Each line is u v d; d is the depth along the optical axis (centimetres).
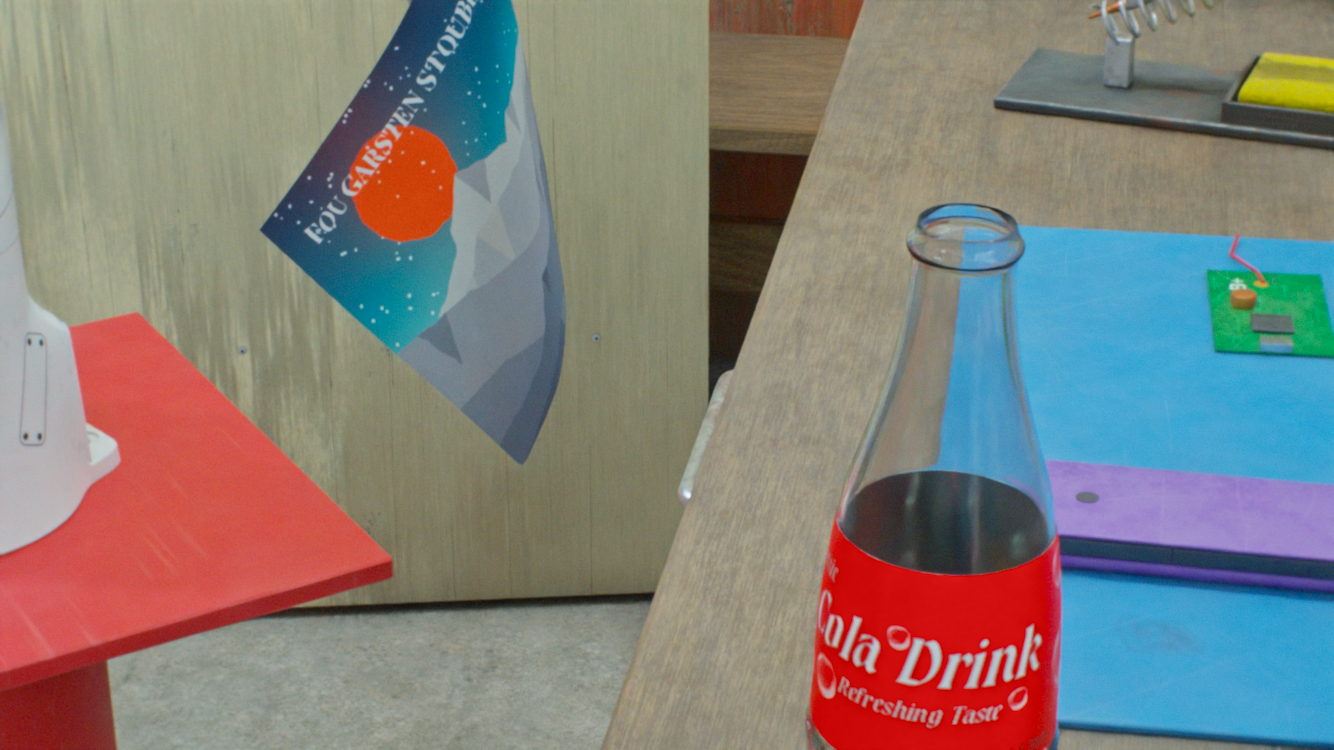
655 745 76.2
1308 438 92.9
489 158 65.2
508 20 66.3
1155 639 80.8
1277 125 120.2
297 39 211.7
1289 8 138.5
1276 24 136.1
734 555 86.2
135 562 125.5
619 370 226.4
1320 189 115.2
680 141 217.8
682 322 224.9
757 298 268.1
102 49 210.9
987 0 140.1
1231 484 86.9
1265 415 94.6
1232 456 91.7
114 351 147.1
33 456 127.3
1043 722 60.4
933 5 139.4
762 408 96.0
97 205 216.6
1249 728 76.3
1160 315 102.5
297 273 220.4
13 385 125.7
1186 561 83.5
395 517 231.0
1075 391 96.5
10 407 125.7
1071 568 84.7
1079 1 139.8
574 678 225.5
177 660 228.6
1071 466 88.1
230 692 223.9
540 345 68.0
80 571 124.8
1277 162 118.2
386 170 64.7
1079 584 83.8
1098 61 129.1
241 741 217.1
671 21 213.3
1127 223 111.8
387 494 230.0
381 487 229.6
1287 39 133.8
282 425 226.4
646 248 221.7
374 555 126.0
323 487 229.2
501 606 236.5
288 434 226.8
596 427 228.6
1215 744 76.1
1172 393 96.3
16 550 126.7
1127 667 79.3
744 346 101.1
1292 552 82.8
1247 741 76.1
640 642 81.5
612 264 222.1
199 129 214.4
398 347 65.3
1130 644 80.5
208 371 223.7
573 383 226.6
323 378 224.8
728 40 248.5
